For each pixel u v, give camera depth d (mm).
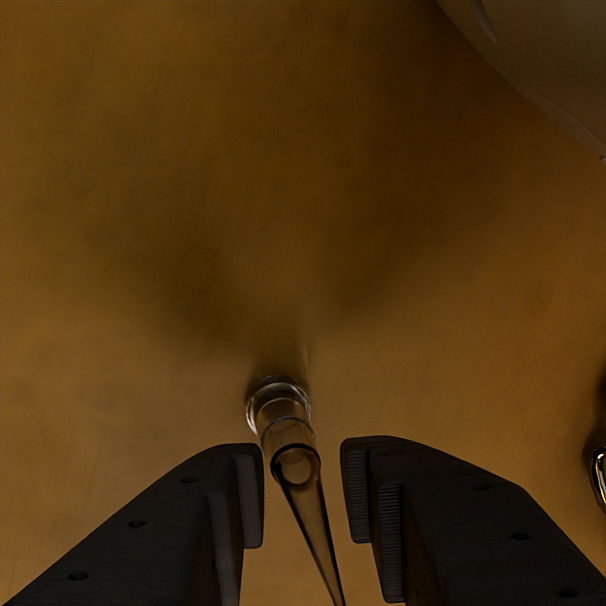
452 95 126
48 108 119
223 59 121
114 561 82
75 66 118
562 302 135
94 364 128
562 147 129
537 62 67
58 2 116
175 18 118
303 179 126
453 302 133
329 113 124
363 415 135
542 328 136
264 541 139
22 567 135
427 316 133
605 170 131
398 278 131
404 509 92
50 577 79
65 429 130
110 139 121
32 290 125
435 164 128
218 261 127
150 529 87
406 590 95
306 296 130
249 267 128
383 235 129
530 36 64
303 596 142
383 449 103
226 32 120
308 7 120
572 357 138
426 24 123
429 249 131
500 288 133
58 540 134
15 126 119
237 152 124
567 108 72
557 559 77
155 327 128
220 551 97
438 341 134
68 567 81
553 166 130
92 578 79
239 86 122
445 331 134
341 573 142
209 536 94
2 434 129
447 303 133
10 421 129
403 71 124
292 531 139
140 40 119
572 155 130
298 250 128
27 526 133
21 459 131
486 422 138
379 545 97
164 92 121
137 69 119
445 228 130
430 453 100
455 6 86
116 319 127
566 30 56
